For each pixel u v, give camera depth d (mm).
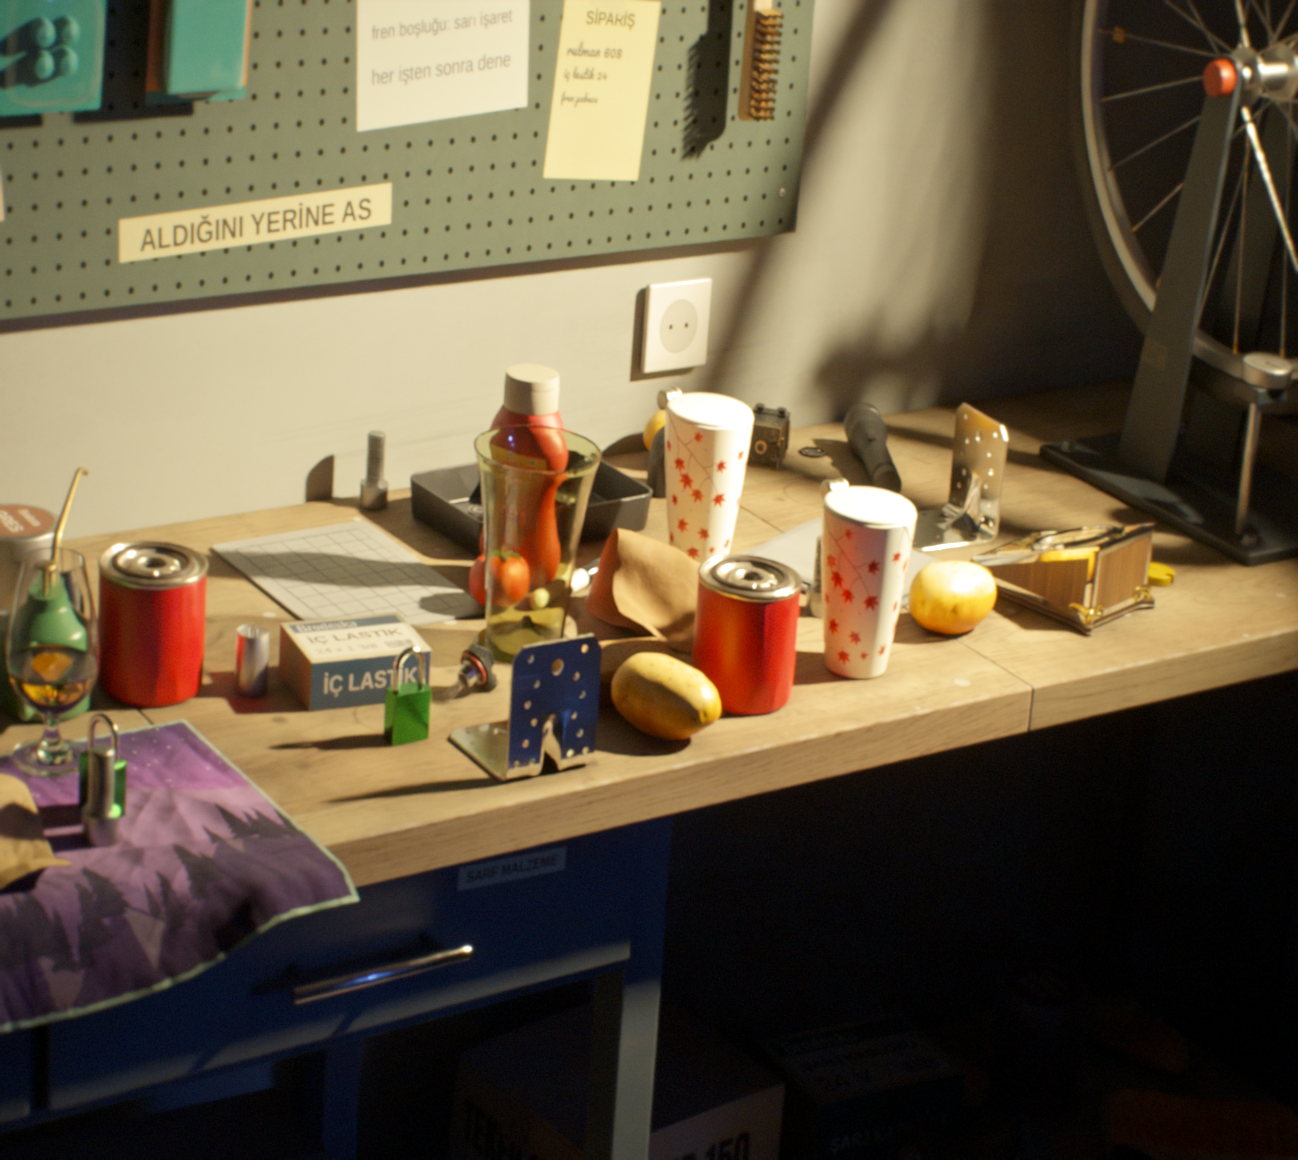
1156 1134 3684
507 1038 3422
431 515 3187
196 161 3028
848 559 2907
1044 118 3678
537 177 3261
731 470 3120
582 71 3256
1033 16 3625
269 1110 3160
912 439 3582
